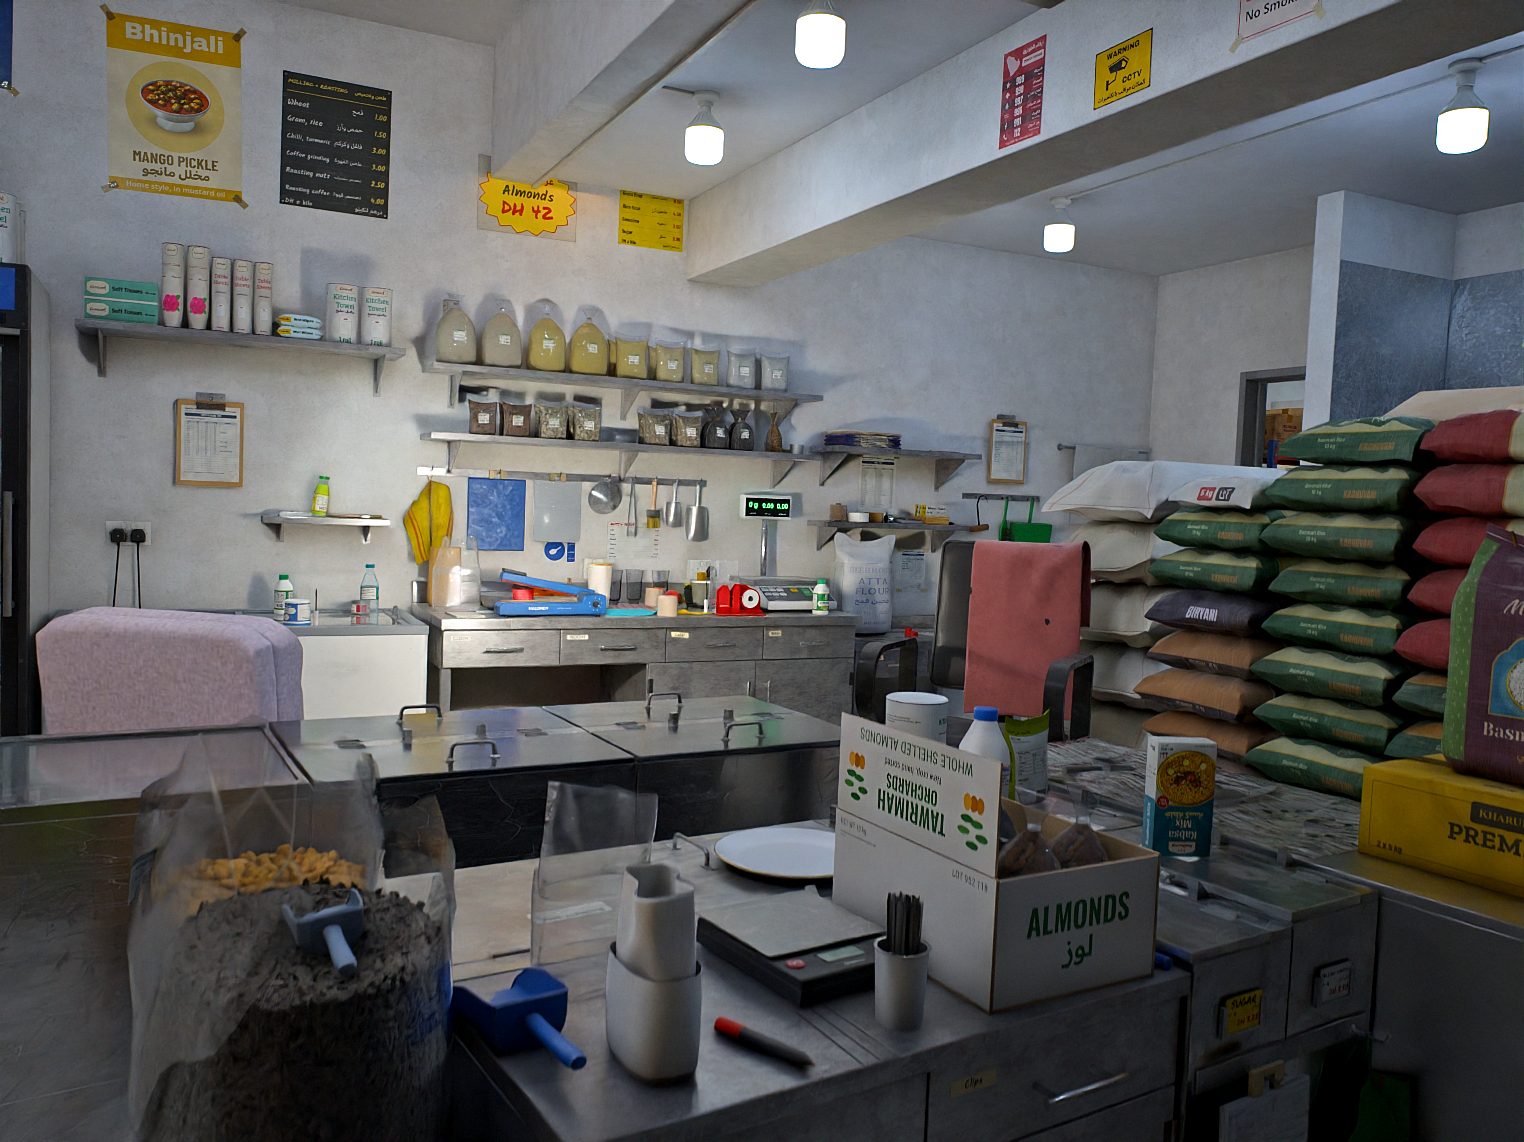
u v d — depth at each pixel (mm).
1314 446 2519
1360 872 1848
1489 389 3098
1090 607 3608
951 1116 1352
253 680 2792
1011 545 3643
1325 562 2540
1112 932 1493
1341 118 3806
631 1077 1215
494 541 4905
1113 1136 1511
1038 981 1435
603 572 4837
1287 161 4285
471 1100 1308
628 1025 1208
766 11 3154
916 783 1525
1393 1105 1730
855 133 3906
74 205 4187
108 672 2853
